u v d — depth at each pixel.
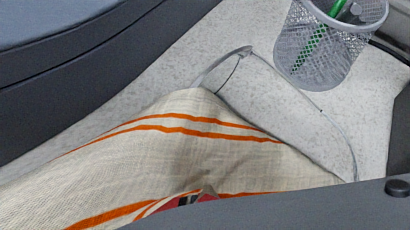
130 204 0.148
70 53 0.154
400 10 0.349
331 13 0.267
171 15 0.224
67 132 0.187
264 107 0.248
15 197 0.139
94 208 0.142
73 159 0.147
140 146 0.153
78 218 0.140
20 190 0.141
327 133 0.256
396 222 0.053
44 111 0.167
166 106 0.177
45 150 0.182
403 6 0.345
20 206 0.138
